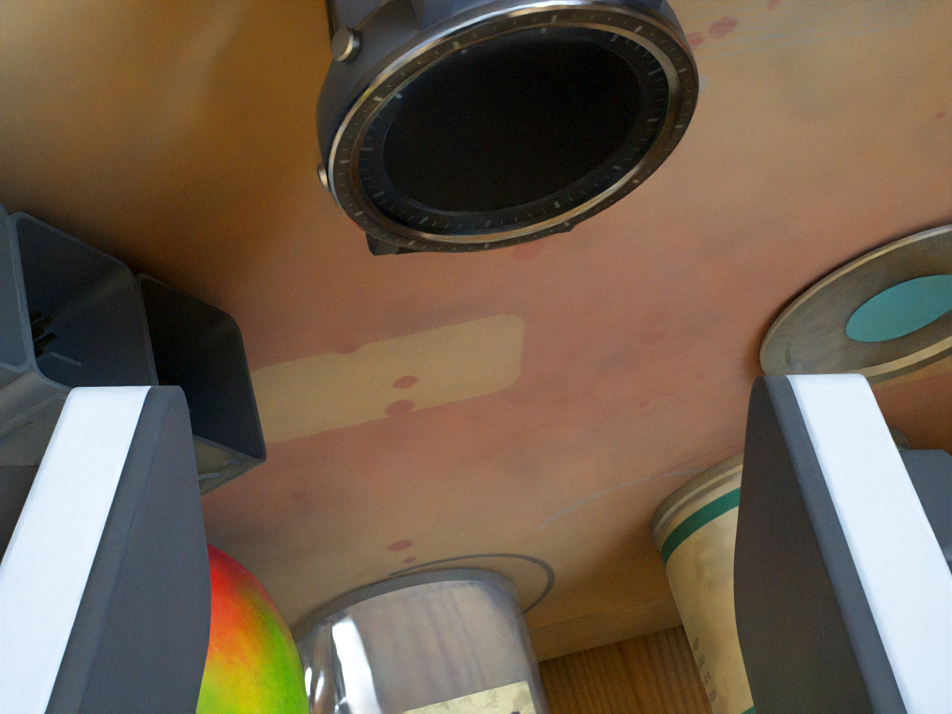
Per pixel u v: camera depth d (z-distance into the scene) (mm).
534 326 360
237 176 280
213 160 274
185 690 100
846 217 354
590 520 482
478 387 380
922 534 84
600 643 605
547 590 530
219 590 376
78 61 243
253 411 299
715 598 463
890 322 408
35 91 246
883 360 430
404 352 354
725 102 300
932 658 76
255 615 382
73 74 245
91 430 94
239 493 396
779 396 96
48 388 247
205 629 108
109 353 279
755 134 313
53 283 280
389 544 454
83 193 272
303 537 433
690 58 180
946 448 512
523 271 337
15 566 82
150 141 264
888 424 478
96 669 77
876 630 78
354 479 408
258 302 319
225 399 304
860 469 90
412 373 364
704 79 292
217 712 364
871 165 337
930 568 82
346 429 381
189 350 311
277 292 317
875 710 73
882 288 390
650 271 352
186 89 255
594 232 330
